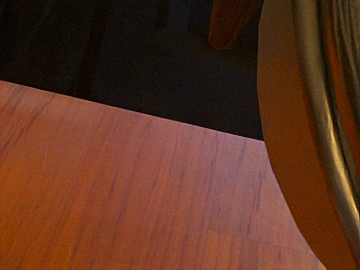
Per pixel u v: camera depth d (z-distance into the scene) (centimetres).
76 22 78.2
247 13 11.6
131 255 28.0
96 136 33.0
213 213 30.5
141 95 79.8
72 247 27.8
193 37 78.3
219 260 28.6
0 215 28.4
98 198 30.0
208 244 29.1
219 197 31.3
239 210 30.9
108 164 31.7
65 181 30.4
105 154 32.1
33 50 78.8
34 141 32.0
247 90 79.3
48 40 78.6
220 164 32.9
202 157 33.1
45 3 77.8
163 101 79.8
